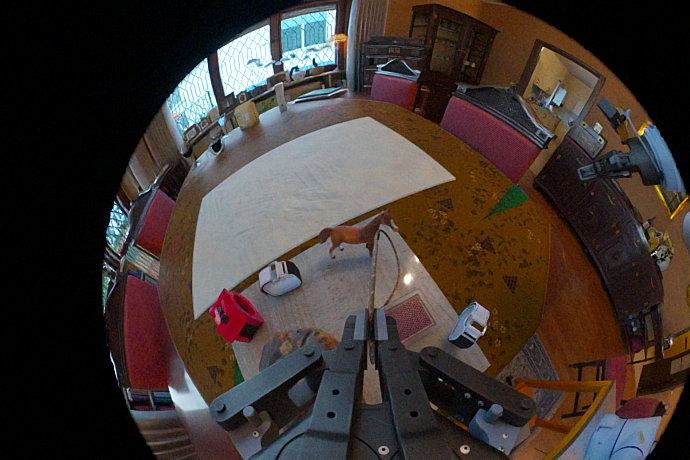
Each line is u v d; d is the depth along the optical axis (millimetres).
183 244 289
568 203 1436
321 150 435
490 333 301
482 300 321
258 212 341
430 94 1538
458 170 447
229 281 279
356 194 375
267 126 535
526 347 1080
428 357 79
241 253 303
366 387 253
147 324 165
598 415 239
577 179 1163
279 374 57
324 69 984
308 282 299
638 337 950
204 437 139
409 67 486
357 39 612
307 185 377
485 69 1201
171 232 294
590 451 174
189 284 258
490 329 304
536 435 845
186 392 169
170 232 294
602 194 959
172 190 550
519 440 585
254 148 453
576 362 1067
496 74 1166
